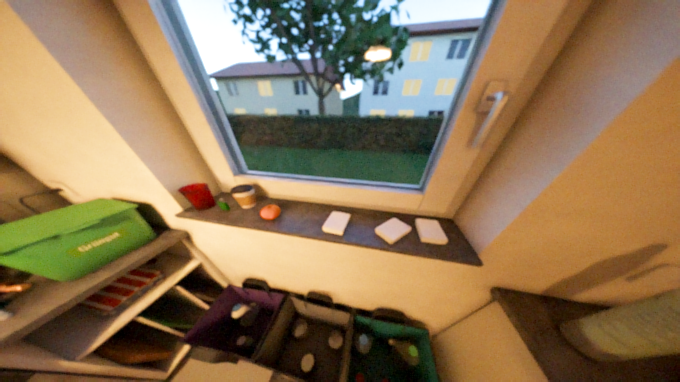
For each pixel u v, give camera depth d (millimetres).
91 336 477
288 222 467
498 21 238
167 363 682
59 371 404
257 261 656
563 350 308
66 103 346
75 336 477
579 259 316
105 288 566
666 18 160
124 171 458
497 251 348
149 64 402
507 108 310
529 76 278
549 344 316
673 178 207
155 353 648
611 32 199
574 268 333
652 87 165
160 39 345
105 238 454
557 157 237
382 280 535
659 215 238
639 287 328
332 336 835
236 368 730
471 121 319
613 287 342
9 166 559
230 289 807
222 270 821
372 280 550
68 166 506
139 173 449
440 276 451
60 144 443
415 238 411
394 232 402
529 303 386
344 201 548
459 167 379
